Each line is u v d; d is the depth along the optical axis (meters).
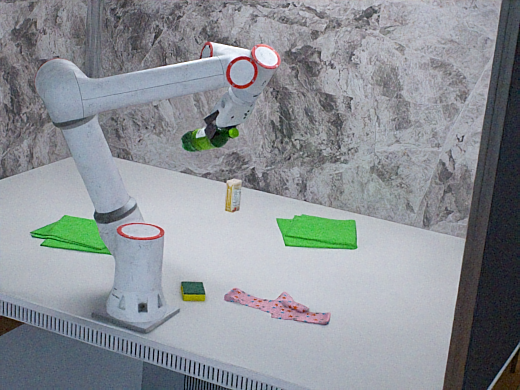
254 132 3.710
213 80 2.493
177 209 3.476
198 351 2.485
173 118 3.848
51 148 3.841
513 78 1.997
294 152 3.657
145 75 2.445
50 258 2.965
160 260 2.585
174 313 2.662
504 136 2.030
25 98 3.646
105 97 2.409
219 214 3.465
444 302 2.908
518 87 2.047
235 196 3.474
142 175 3.811
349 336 2.639
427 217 3.490
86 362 3.646
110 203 2.636
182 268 2.979
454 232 3.459
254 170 3.745
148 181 3.747
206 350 2.493
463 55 3.312
